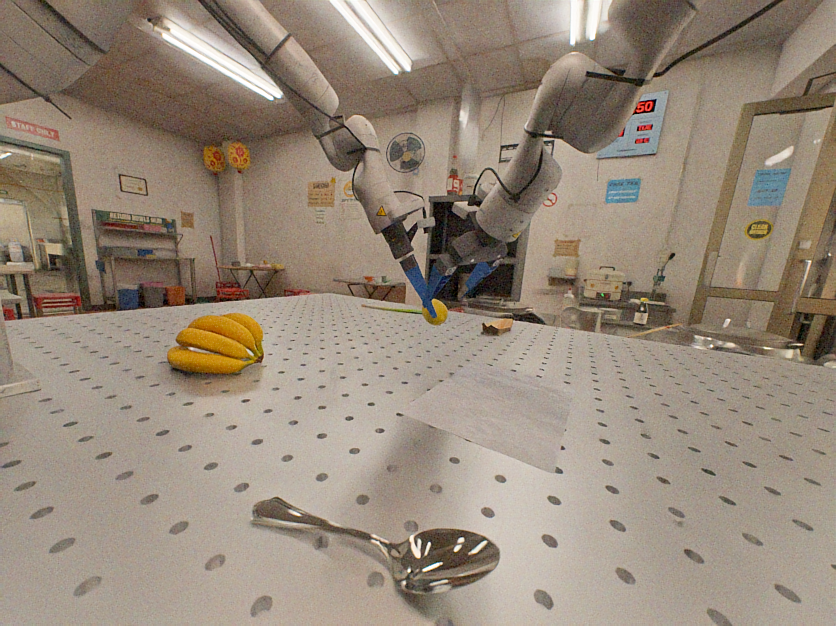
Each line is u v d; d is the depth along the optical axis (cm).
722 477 33.6
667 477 33.0
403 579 20.1
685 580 21.8
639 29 26.4
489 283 239.5
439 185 356.2
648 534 25.5
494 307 154.9
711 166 257.8
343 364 60.6
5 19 30.6
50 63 33.9
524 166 37.0
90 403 40.0
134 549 21.4
